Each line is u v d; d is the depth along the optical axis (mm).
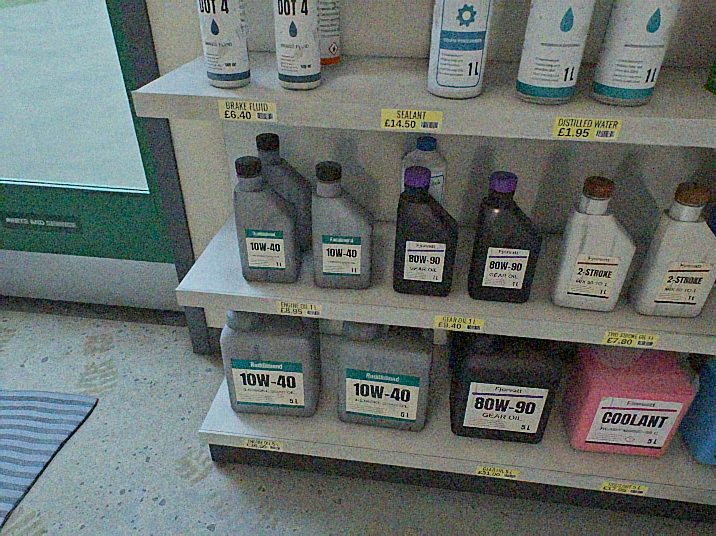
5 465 1216
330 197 882
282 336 1060
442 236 884
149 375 1469
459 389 1064
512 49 976
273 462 1211
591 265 879
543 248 1111
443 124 737
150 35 1066
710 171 1052
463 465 1085
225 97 756
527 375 1014
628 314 923
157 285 1642
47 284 1699
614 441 1078
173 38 1072
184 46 1078
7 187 1515
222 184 1240
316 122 759
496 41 972
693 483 1050
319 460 1185
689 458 1099
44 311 1704
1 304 1733
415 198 864
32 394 1392
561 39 692
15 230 1597
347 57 1001
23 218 1567
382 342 1048
